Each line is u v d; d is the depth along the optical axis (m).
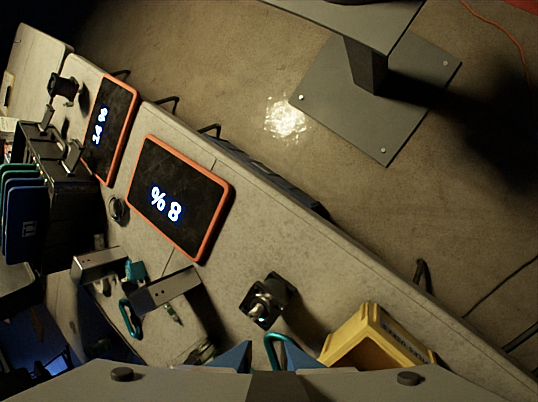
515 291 0.766
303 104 1.076
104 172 0.562
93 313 0.988
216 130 1.301
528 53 0.655
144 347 0.582
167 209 0.475
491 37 0.715
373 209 1.001
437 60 0.822
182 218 0.460
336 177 1.056
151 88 1.493
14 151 0.645
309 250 0.372
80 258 0.479
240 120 1.233
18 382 1.707
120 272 0.585
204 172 0.429
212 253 0.453
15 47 0.956
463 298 0.865
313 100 1.055
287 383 0.051
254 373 0.061
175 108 1.415
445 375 0.053
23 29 0.903
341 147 1.035
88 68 0.600
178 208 0.462
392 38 0.356
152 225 0.500
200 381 0.058
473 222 0.836
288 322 0.398
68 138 0.662
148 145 0.485
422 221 0.921
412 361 0.240
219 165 0.429
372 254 0.357
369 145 0.974
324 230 0.361
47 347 2.980
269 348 0.408
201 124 1.341
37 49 0.789
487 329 0.821
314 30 1.029
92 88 0.590
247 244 0.419
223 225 0.437
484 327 0.827
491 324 0.813
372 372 0.062
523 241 0.748
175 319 0.500
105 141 0.552
